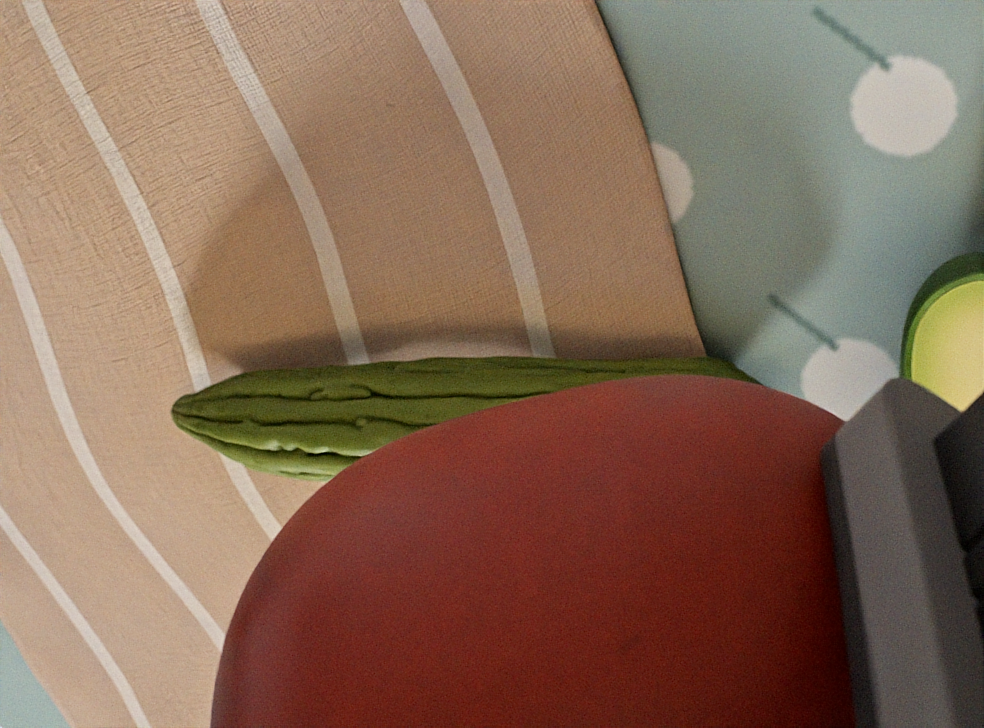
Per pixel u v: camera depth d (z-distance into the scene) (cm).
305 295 40.2
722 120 34.1
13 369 45.0
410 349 39.9
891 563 7.3
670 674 7.6
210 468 44.3
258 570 9.9
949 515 7.6
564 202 36.4
